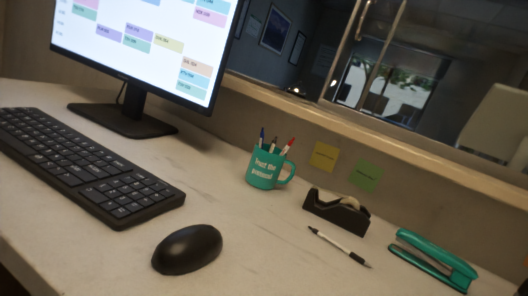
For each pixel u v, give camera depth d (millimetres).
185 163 656
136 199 419
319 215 631
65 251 313
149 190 450
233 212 520
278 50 4190
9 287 615
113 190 421
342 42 810
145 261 339
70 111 716
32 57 1408
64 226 347
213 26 624
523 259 653
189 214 465
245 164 795
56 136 515
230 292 339
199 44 641
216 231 395
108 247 340
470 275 520
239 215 518
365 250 558
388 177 758
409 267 555
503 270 671
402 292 465
